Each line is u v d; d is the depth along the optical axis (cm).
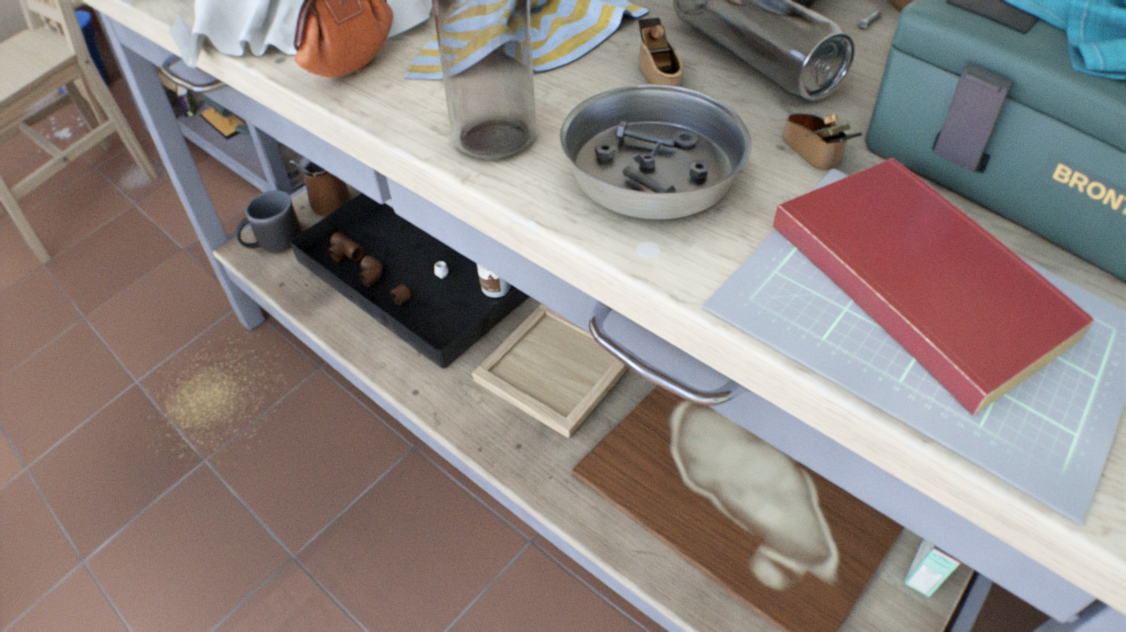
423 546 128.3
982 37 44.9
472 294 133.6
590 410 116.2
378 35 63.3
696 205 48.5
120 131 184.5
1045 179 46.4
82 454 140.4
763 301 45.2
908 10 47.4
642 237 49.6
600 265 48.3
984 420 39.1
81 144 175.9
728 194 52.4
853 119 58.7
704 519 102.8
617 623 118.9
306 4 57.3
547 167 54.8
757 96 60.9
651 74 61.2
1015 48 44.1
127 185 199.6
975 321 41.3
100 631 116.3
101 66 233.2
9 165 210.8
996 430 38.7
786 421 54.4
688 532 101.6
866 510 102.9
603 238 49.6
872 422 40.1
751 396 55.4
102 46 261.1
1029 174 47.1
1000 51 44.0
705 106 53.9
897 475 41.2
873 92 61.4
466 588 123.2
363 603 121.4
